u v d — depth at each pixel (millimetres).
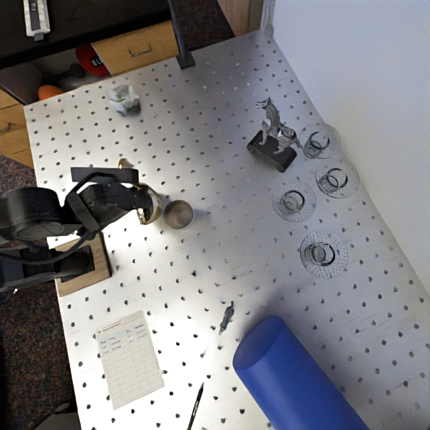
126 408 457
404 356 474
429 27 317
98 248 533
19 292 1272
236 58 694
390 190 496
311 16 523
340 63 494
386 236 542
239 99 660
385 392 458
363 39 420
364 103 473
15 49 708
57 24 734
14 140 1037
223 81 672
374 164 511
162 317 502
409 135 405
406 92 382
